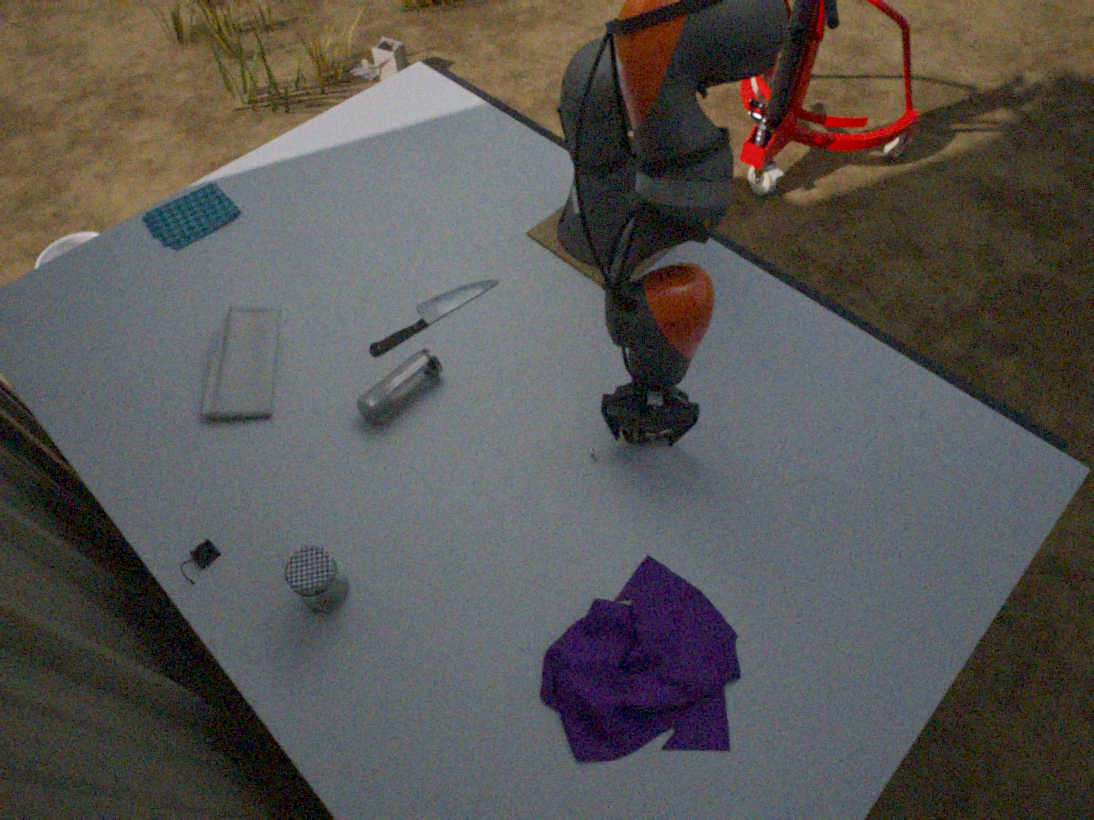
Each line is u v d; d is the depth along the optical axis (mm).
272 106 3209
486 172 1771
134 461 1333
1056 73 3372
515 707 1091
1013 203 2889
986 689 1877
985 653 1927
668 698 1071
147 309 1538
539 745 1061
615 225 1509
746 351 1458
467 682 1111
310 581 1085
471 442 1347
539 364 1446
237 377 1385
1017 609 1991
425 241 1641
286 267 1601
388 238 1648
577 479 1302
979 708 1852
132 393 1418
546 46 3545
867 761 1045
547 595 1185
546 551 1227
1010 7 3692
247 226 1675
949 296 2622
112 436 1364
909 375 1420
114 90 3383
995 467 1306
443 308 1524
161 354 1471
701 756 1051
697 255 1607
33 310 1540
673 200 979
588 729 1066
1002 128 3152
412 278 1579
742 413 1376
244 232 1664
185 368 1450
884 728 1069
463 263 1602
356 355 1463
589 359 1451
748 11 880
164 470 1322
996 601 1171
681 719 1076
